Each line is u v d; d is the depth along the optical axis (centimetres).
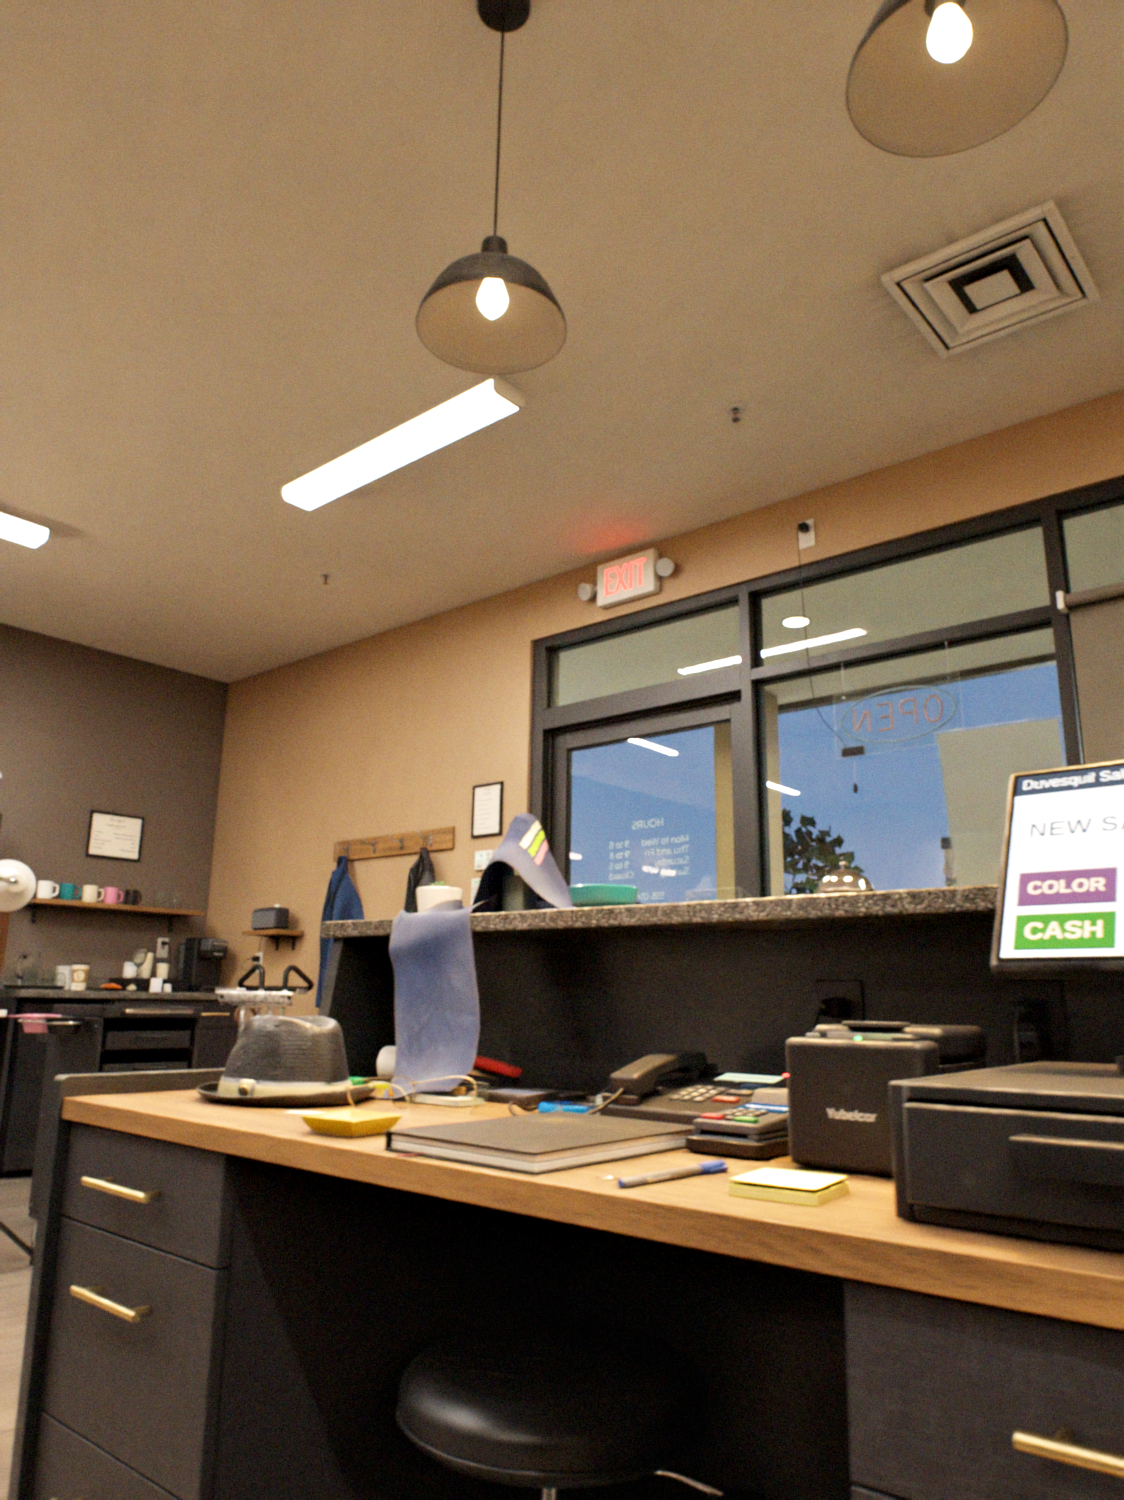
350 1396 131.1
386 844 535.7
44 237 274.4
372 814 551.2
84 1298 131.9
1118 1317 59.7
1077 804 97.0
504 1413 104.8
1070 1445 58.6
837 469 390.5
